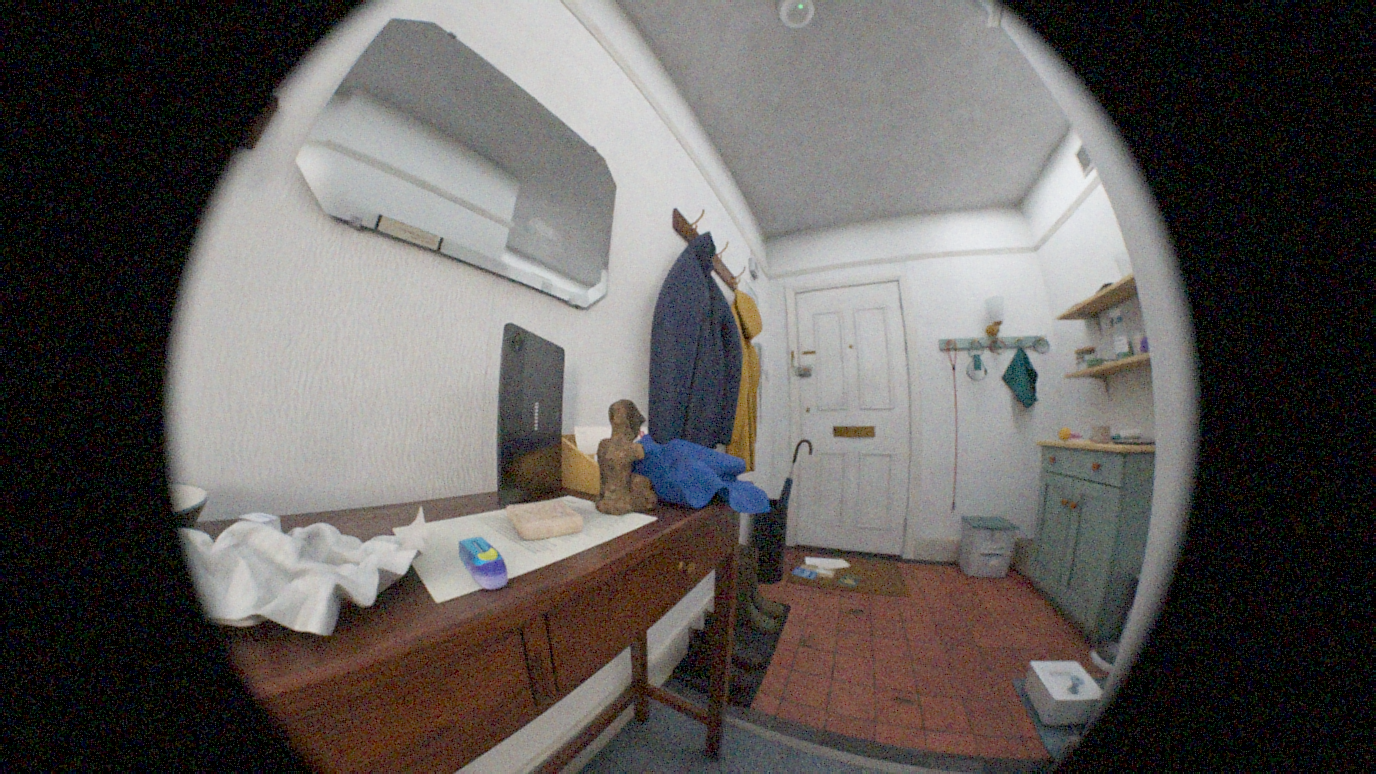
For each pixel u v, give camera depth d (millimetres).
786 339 2185
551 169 501
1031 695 433
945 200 1454
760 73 910
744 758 533
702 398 914
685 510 392
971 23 435
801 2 557
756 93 1018
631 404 395
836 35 674
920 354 1683
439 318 366
